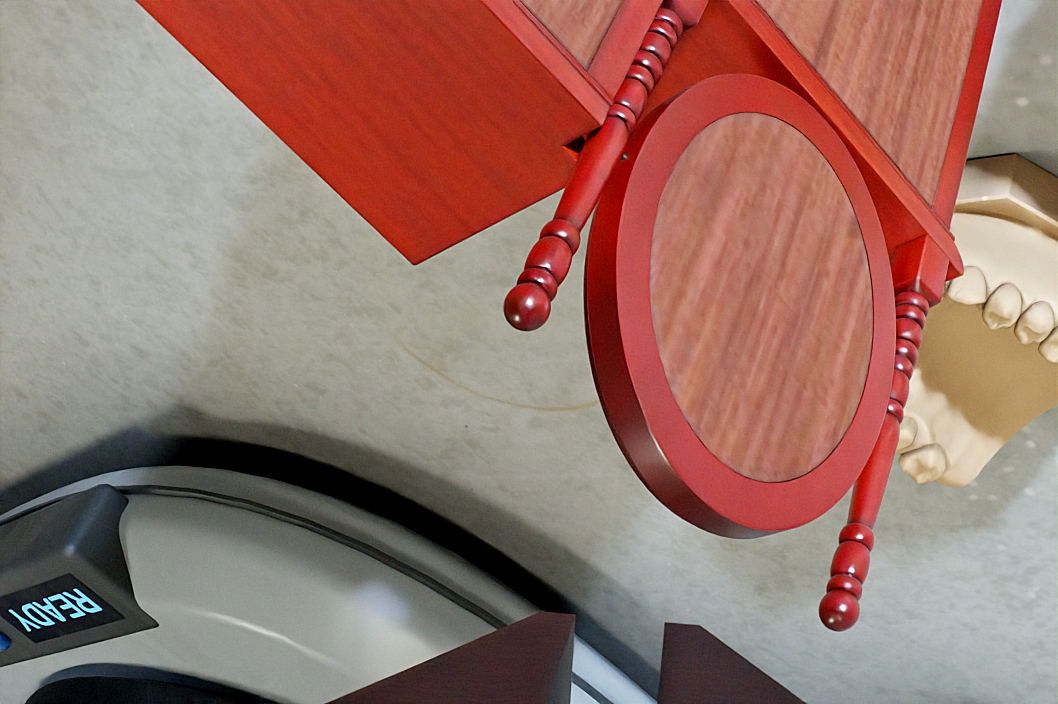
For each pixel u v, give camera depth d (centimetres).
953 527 38.7
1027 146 29.6
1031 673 42.1
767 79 18.7
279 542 43.6
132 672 49.3
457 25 16.0
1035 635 40.8
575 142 16.9
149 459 50.4
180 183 39.5
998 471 36.6
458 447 43.7
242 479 45.4
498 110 16.6
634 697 46.6
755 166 18.0
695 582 44.5
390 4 16.1
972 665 42.8
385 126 17.4
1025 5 27.4
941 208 20.5
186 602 44.4
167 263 42.2
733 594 44.2
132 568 45.2
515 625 6.5
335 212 38.2
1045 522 37.3
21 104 39.4
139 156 39.3
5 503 56.9
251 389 45.2
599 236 16.3
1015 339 31.3
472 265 37.9
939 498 38.1
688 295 16.5
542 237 15.7
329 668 43.7
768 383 17.0
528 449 42.6
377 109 17.3
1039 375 31.7
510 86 16.3
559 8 16.4
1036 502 36.9
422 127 17.2
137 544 45.0
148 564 44.9
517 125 16.7
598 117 16.3
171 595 44.5
